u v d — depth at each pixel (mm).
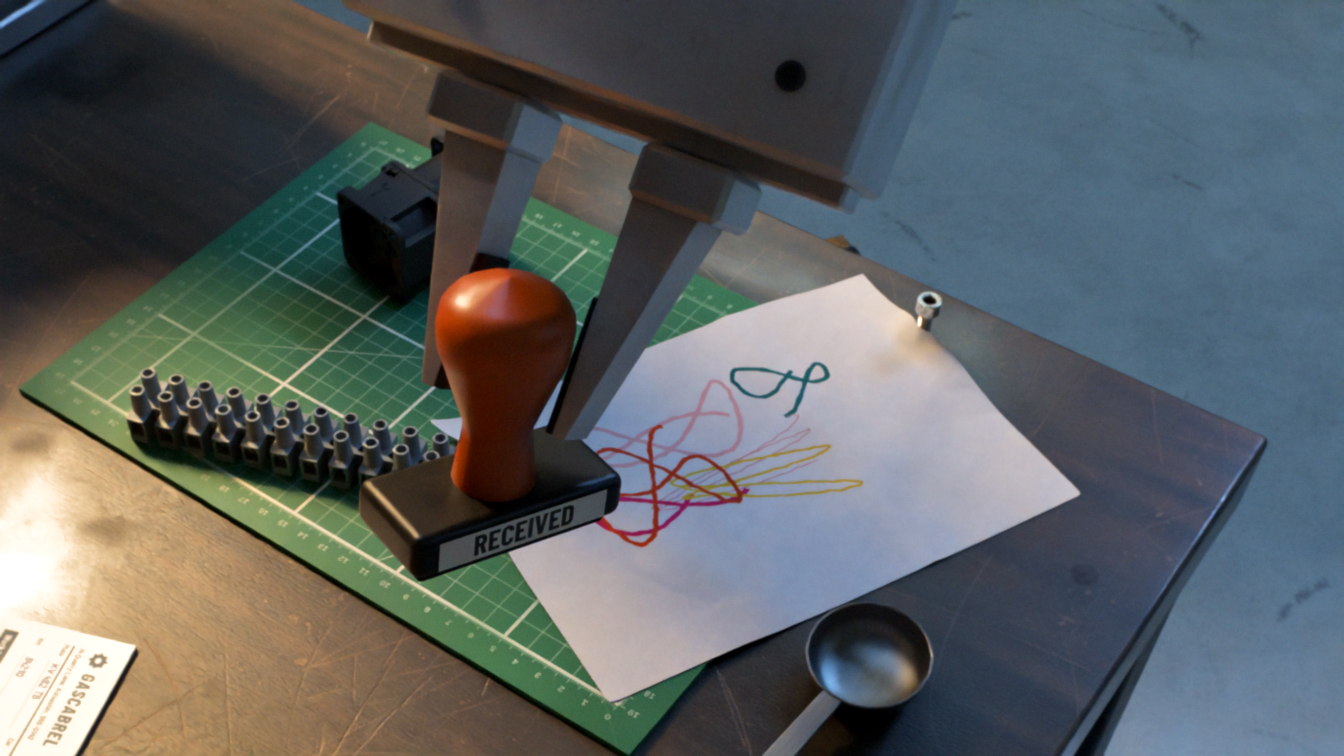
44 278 730
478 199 376
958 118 2250
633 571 626
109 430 670
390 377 689
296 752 580
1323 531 1805
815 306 717
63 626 614
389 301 717
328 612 618
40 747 579
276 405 679
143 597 622
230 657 605
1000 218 2123
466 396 371
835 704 576
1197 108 2265
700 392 683
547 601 617
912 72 354
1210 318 2011
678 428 671
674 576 624
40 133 793
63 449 668
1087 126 2240
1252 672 1691
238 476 655
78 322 713
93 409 677
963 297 2032
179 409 660
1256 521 1814
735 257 740
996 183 2166
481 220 376
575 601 617
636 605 616
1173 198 2148
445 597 619
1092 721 623
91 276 731
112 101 808
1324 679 1686
